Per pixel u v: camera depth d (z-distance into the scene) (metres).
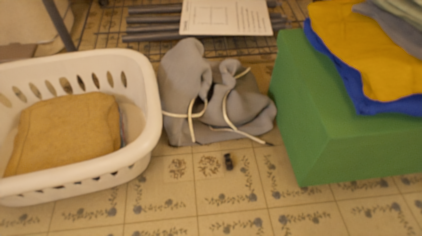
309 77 0.404
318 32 0.400
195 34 0.633
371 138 0.351
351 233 0.422
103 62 0.501
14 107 0.514
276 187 0.468
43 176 0.341
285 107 0.495
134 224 0.431
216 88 0.475
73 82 0.516
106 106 0.513
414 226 0.428
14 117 0.523
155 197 0.458
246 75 0.545
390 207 0.446
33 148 0.434
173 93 0.480
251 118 0.521
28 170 0.414
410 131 0.349
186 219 0.435
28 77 0.488
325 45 0.406
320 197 0.457
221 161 0.499
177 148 0.517
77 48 0.623
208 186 0.470
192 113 0.538
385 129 0.345
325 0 0.846
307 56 0.433
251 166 0.493
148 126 0.389
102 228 0.427
